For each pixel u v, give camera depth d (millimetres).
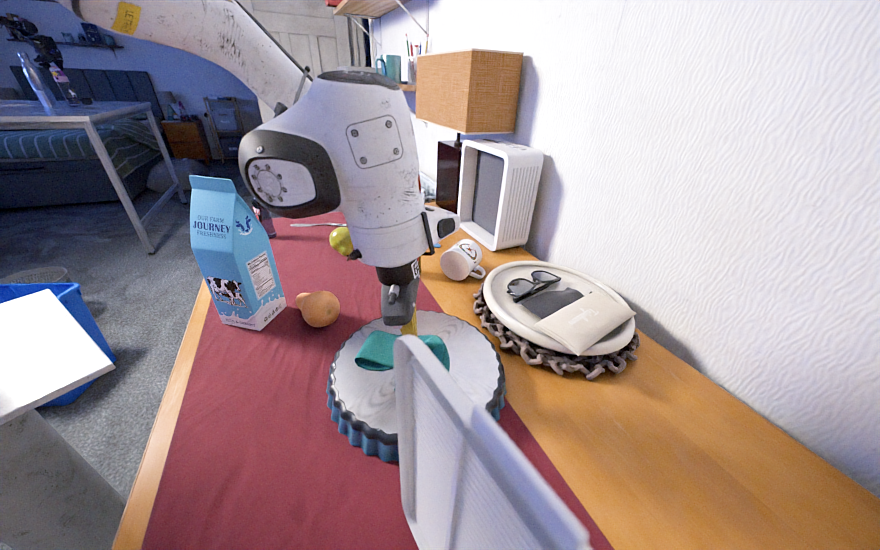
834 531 347
